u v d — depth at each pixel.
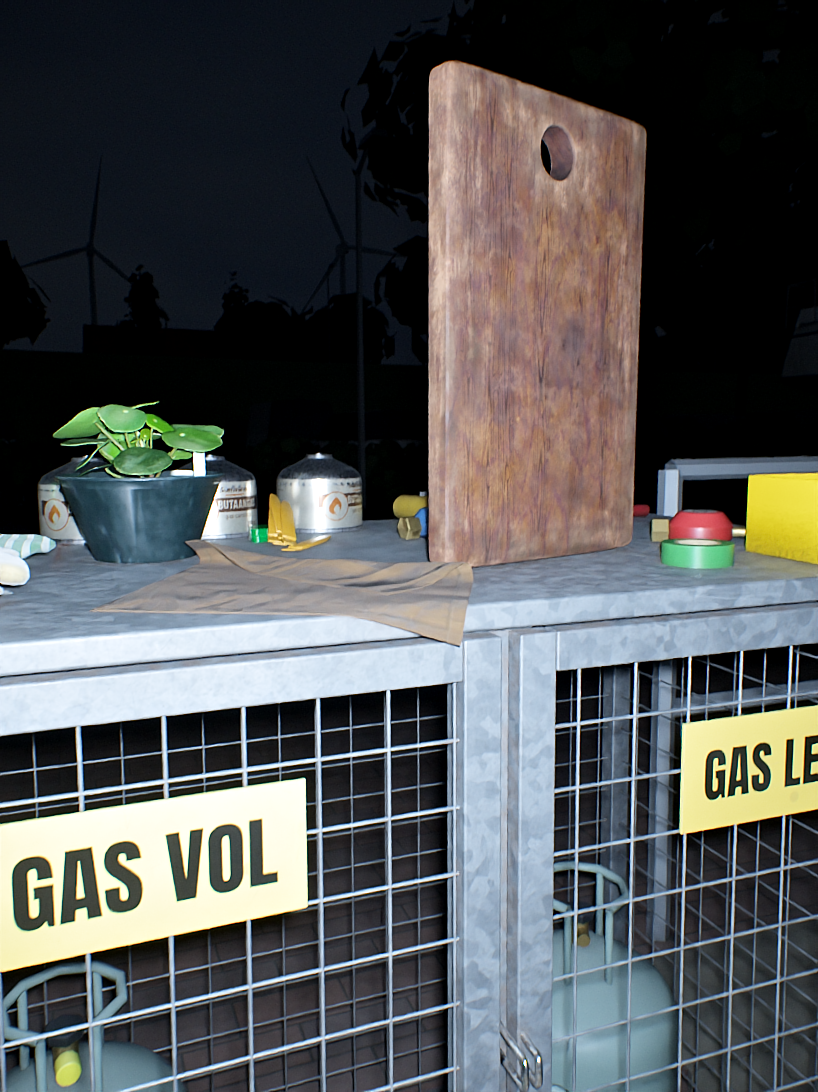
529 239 0.764
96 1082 0.932
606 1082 1.089
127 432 0.812
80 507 0.809
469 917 0.646
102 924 0.556
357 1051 1.579
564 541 0.832
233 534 1.017
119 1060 1.008
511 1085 0.688
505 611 0.627
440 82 0.702
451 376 0.726
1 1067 0.550
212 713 3.460
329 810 2.565
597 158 0.808
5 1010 0.948
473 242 0.725
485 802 0.639
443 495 0.739
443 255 0.715
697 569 0.768
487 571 0.763
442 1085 1.498
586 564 0.800
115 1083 0.973
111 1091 0.963
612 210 0.828
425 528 0.983
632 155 0.838
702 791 0.713
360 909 2.037
